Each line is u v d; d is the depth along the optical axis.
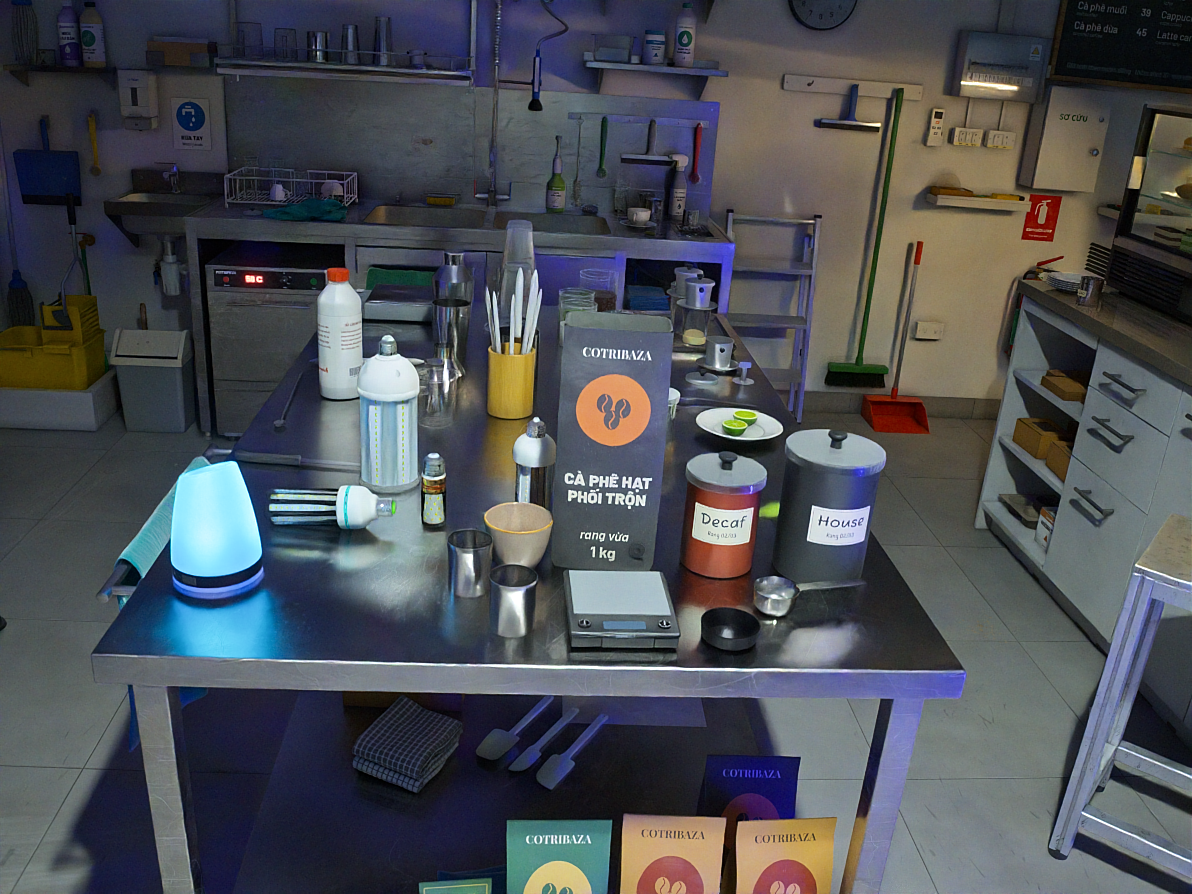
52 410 3.912
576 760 1.981
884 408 4.733
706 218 4.324
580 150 4.223
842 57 4.154
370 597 1.265
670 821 1.385
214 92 4.042
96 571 2.977
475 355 2.228
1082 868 2.110
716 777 1.518
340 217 3.747
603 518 1.335
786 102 4.208
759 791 1.519
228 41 3.975
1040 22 4.148
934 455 4.317
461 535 1.305
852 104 4.185
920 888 2.038
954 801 2.291
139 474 3.621
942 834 2.188
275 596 1.251
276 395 1.914
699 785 1.936
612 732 2.070
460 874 1.671
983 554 3.472
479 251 3.822
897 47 4.152
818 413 4.720
